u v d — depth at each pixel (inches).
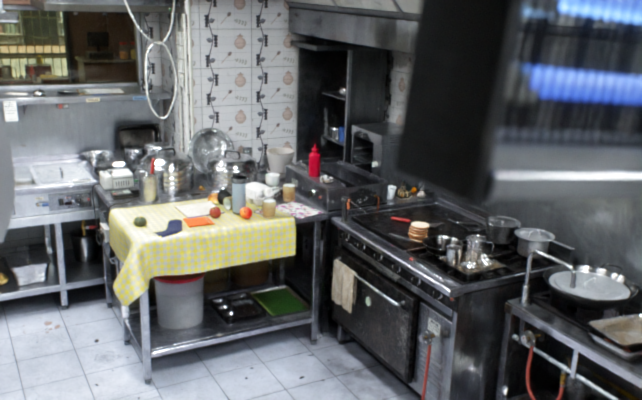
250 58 201.53
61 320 191.44
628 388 145.51
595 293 132.29
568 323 130.56
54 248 219.44
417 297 148.14
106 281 196.27
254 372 168.58
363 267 163.03
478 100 22.63
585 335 126.35
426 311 145.17
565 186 25.16
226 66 198.85
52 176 194.10
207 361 172.84
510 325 139.32
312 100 212.91
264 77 205.22
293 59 207.92
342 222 168.52
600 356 120.41
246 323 175.35
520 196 24.26
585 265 150.90
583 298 128.67
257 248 163.83
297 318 178.68
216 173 186.15
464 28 23.12
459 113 23.44
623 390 143.98
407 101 25.94
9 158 46.10
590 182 25.71
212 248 158.27
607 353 120.51
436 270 142.26
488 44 22.21
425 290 144.29
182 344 164.63
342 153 223.40
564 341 127.06
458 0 23.36
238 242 161.02
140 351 176.67
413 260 144.76
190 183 185.64
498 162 23.58
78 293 207.62
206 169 200.83
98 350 176.75
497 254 151.24
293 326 191.30
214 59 196.65
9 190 46.66
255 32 200.04
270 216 165.93
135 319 175.95
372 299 161.07
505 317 139.97
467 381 143.08
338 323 177.57
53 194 186.27
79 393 158.79
